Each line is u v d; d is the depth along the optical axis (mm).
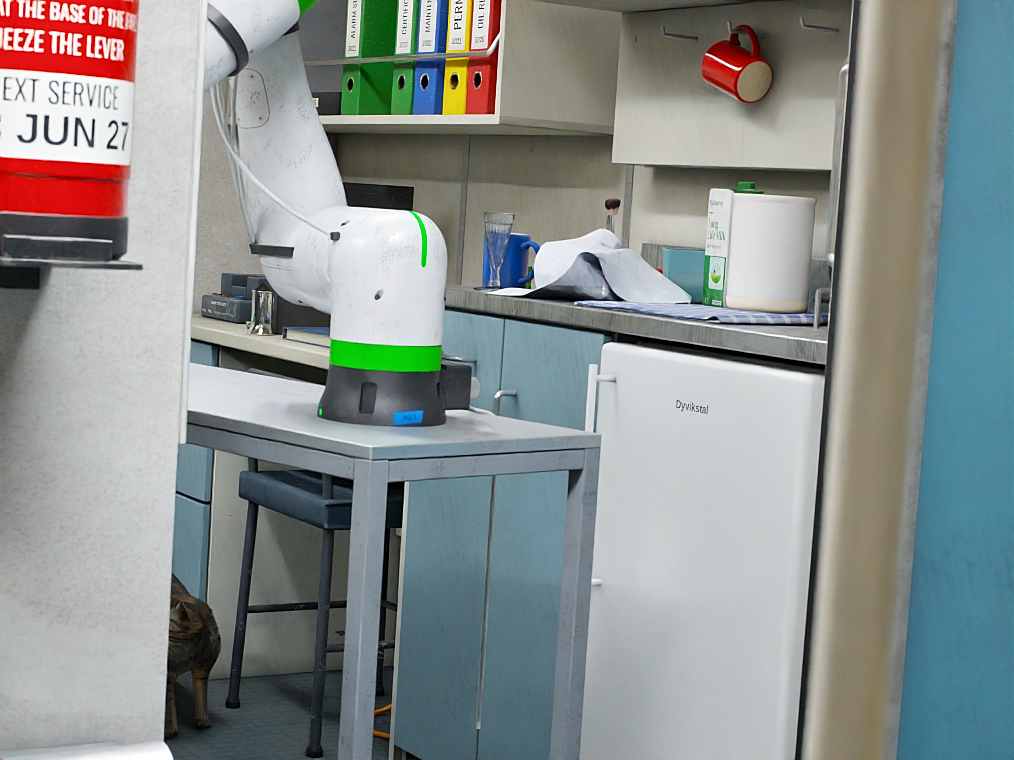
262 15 2199
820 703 615
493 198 4124
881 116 596
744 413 2649
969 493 2299
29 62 1576
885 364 600
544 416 3087
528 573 3122
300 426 2296
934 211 2370
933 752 2344
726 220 3162
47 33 1579
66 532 1842
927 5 592
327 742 3811
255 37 2206
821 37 3121
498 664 3195
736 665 2659
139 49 1829
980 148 2288
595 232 3298
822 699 614
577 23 3618
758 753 2618
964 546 2305
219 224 4584
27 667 1836
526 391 3131
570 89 3625
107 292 1838
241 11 2185
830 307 2461
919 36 593
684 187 3572
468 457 2265
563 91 3617
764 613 2611
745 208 3050
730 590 2671
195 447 4220
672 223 3601
